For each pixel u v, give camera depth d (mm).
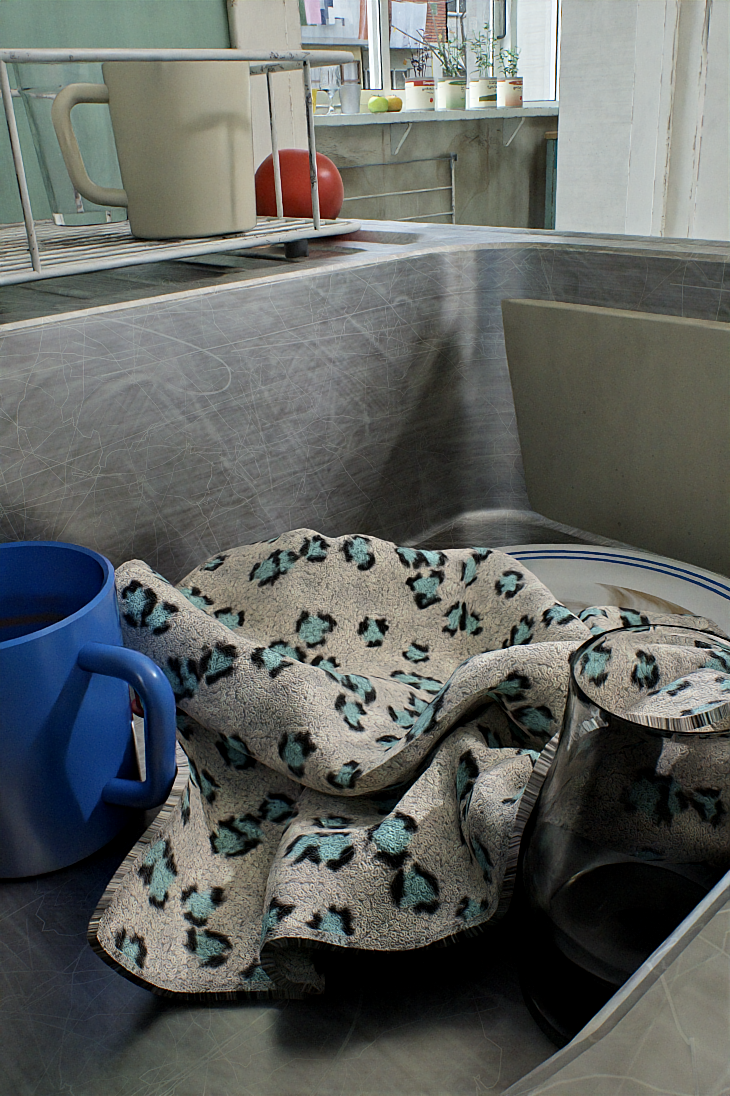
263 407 455
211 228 512
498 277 528
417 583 394
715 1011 72
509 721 325
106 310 390
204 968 269
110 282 496
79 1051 250
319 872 267
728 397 449
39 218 783
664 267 465
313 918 255
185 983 264
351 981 267
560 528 551
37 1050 250
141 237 522
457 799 283
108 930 258
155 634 333
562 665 286
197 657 326
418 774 327
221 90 487
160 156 492
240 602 389
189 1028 255
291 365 461
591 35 1564
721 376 448
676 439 477
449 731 324
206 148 493
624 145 1586
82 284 495
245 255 564
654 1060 68
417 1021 254
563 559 477
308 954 268
